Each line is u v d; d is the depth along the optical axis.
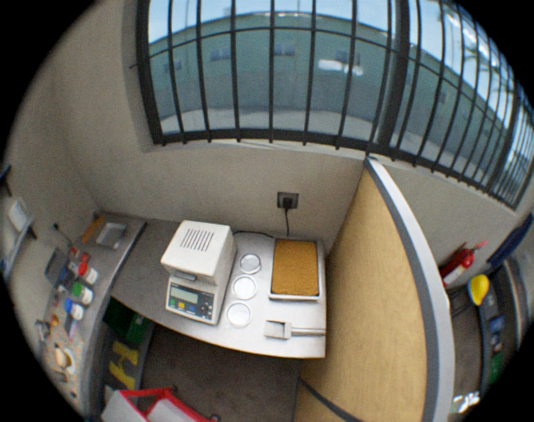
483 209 0.453
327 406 0.318
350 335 0.401
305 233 0.751
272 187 0.598
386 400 0.135
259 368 0.963
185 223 0.584
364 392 0.210
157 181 0.634
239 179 0.590
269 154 0.510
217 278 0.490
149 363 0.822
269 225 0.742
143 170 0.596
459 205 0.492
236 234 0.770
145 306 0.488
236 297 0.565
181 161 0.555
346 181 0.539
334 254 0.736
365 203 0.467
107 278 0.531
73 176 0.589
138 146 0.511
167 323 0.461
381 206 0.370
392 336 0.222
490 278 0.909
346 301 0.501
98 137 0.463
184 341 1.054
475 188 0.467
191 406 0.630
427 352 0.117
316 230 0.729
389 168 0.473
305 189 0.586
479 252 0.713
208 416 0.591
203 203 0.696
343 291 0.548
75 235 0.644
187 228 0.567
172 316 0.484
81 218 0.707
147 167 0.584
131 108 0.402
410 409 0.071
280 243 0.701
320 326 0.491
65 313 0.292
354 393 0.243
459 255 0.661
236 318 0.509
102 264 0.576
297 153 0.496
